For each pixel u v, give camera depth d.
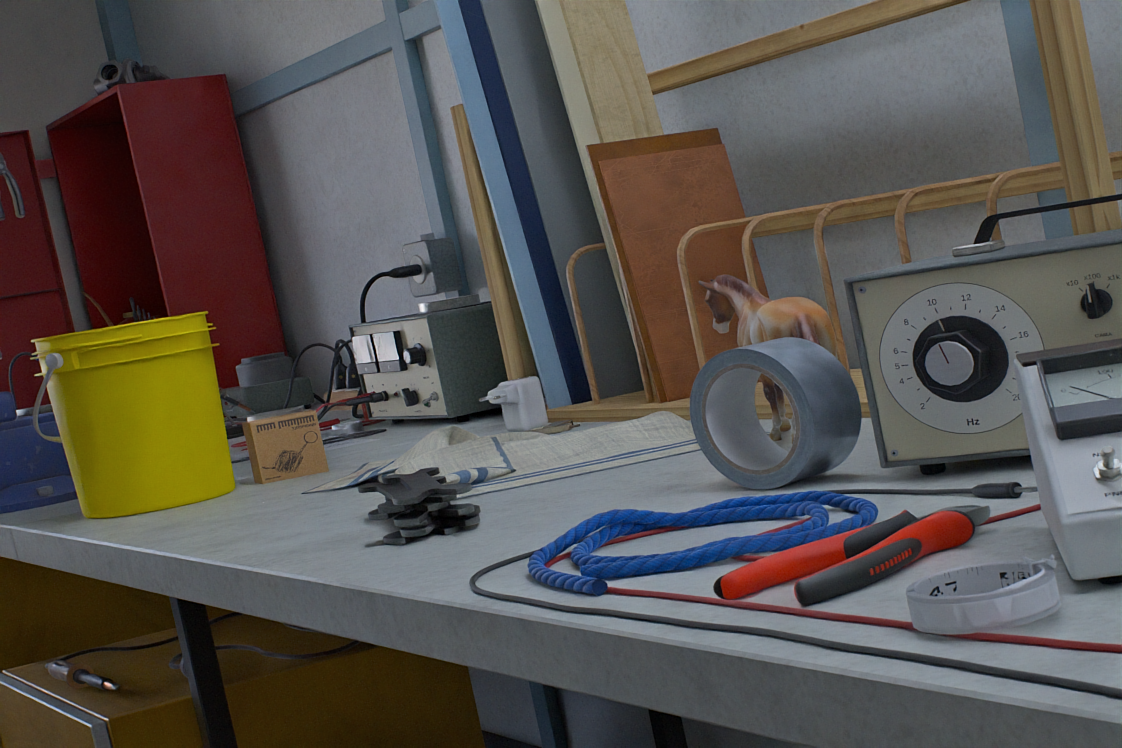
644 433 1.647
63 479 2.104
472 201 2.092
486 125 2.073
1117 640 0.691
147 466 1.784
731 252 1.954
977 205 1.776
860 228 1.930
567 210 2.091
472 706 2.264
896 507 1.081
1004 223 1.750
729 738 2.367
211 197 3.255
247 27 3.206
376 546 1.285
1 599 3.111
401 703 2.219
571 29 2.036
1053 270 1.114
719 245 1.948
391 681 2.214
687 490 1.306
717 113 2.099
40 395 1.792
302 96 3.071
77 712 2.126
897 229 1.529
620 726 2.607
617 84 2.050
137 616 3.221
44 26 3.662
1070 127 1.309
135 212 3.675
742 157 2.077
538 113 2.096
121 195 3.663
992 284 1.133
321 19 2.943
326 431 2.338
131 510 1.789
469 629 0.998
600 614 0.905
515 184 2.071
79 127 3.627
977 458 1.152
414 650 1.068
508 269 2.091
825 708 0.731
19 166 3.578
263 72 3.189
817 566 0.913
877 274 1.164
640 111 2.058
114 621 3.202
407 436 2.191
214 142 3.262
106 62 3.362
